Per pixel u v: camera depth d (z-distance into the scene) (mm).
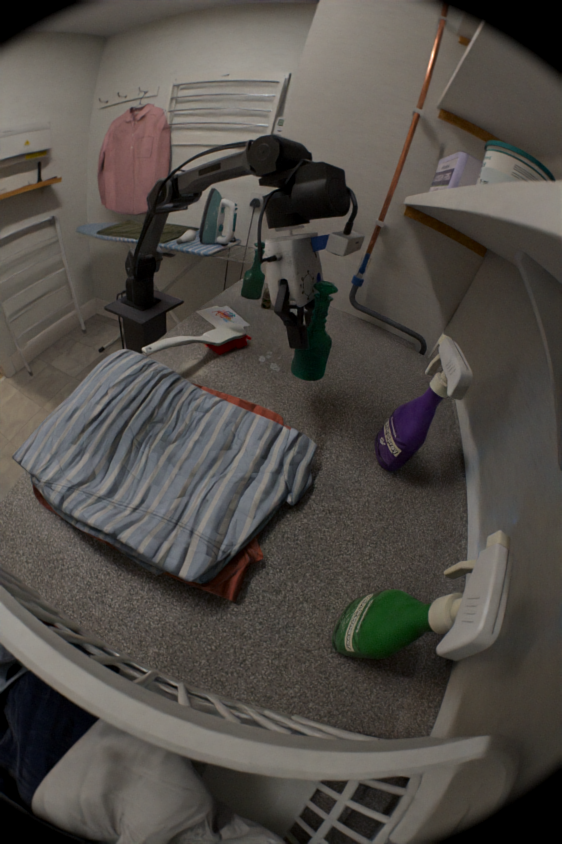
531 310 316
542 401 264
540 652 108
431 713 162
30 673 109
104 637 228
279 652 257
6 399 1382
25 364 1476
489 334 455
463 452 439
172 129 924
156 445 354
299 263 342
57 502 256
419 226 552
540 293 118
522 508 244
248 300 741
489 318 466
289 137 492
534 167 123
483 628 108
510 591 198
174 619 264
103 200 1272
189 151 1019
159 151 967
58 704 99
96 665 100
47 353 1704
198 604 281
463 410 491
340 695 223
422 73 214
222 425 389
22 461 275
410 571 344
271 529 360
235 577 290
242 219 1255
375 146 440
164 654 233
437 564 350
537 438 258
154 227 538
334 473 435
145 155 1001
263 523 340
